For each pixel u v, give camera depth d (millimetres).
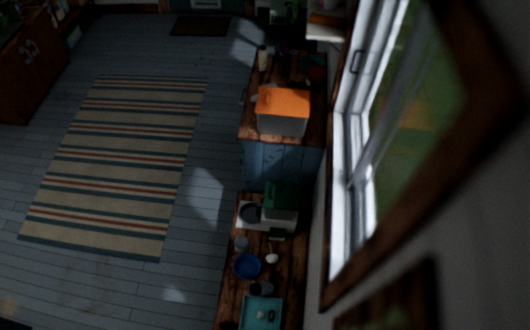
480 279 313
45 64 3040
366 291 719
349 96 1556
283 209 1808
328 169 1478
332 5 1434
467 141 349
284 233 1989
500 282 278
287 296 1852
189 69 3359
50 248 2261
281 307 1699
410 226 487
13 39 2568
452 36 398
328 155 1529
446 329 357
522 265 252
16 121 2896
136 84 3235
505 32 308
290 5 3545
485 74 318
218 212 2455
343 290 860
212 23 3834
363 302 668
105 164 2688
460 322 331
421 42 777
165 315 2023
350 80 1474
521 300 243
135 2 3903
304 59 2183
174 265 2220
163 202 2493
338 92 1553
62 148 2784
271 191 1868
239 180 2612
